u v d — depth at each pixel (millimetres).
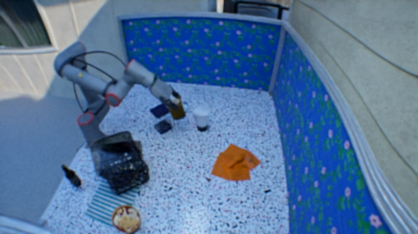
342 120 476
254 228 805
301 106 907
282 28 1209
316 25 871
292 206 817
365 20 451
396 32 349
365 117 463
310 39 984
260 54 1410
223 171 1051
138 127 1301
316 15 864
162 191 958
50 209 792
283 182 988
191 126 1313
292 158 952
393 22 360
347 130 443
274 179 1006
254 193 949
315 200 605
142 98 1544
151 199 920
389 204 256
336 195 471
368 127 441
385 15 383
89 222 781
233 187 980
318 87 718
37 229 227
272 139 1226
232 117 1381
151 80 885
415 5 320
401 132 317
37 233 223
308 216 624
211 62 1526
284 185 974
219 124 1328
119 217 783
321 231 491
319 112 698
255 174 1036
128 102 1506
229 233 793
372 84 429
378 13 404
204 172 1050
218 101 1516
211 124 1328
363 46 475
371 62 436
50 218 755
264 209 878
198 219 849
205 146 1187
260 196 934
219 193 955
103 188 943
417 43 305
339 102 501
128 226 758
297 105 966
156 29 1387
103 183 966
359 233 330
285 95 1201
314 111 747
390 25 366
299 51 955
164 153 1143
